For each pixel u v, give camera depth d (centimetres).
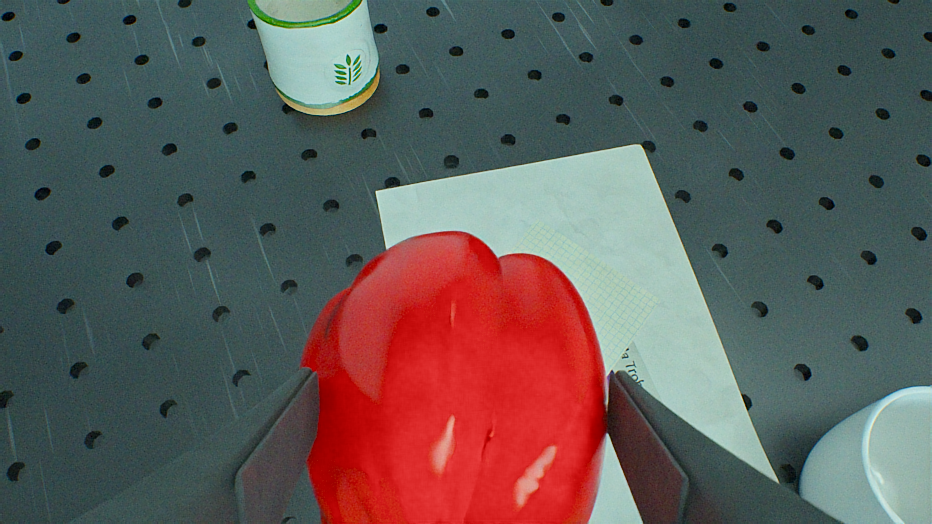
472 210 52.5
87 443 44.8
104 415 45.2
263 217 52.0
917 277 50.5
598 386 16.1
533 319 16.6
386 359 15.1
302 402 14.7
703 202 53.1
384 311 16.1
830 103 57.7
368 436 14.5
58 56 58.9
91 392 45.8
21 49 59.2
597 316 48.5
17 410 45.2
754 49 60.3
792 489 43.7
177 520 9.2
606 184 53.7
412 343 15.2
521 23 61.2
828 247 51.5
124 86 57.5
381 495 14.1
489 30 60.8
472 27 60.9
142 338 47.6
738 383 46.8
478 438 14.4
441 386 14.4
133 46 59.5
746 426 45.3
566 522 14.8
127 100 56.8
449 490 13.8
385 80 58.1
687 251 51.2
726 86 58.3
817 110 57.3
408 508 13.8
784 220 52.5
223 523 10.2
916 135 56.4
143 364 46.8
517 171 54.1
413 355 14.9
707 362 47.3
